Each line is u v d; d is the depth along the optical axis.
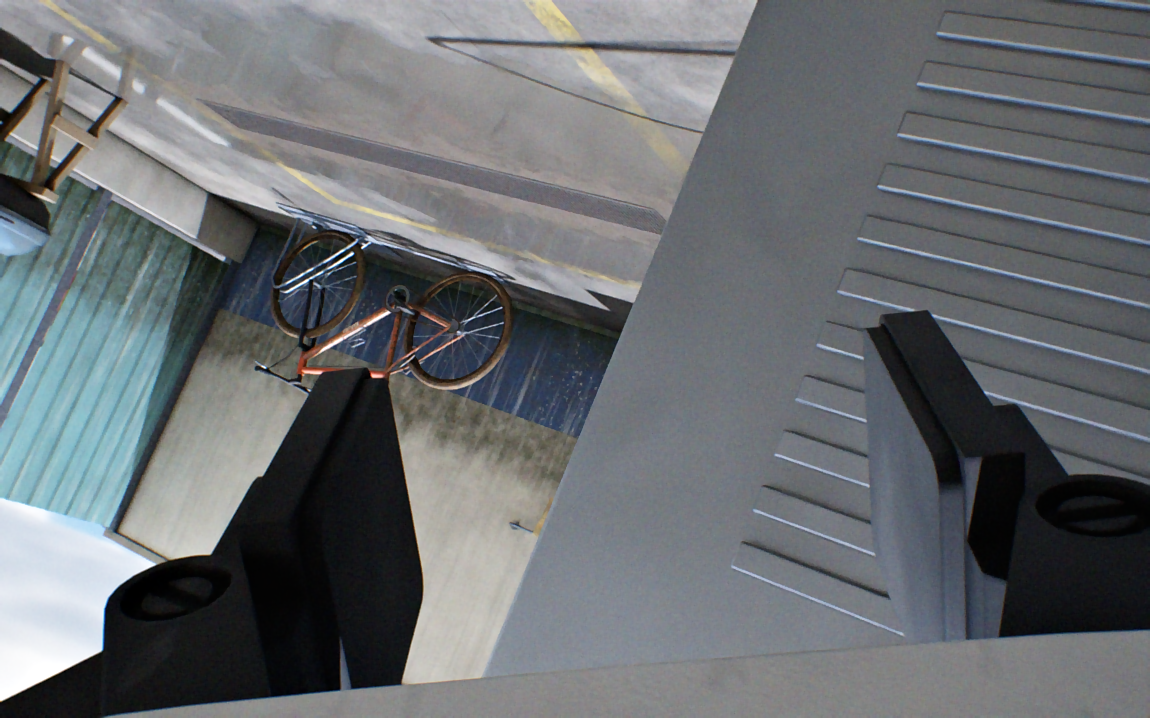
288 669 0.114
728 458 0.537
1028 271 0.501
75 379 7.815
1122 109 0.505
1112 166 0.500
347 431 0.136
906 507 0.131
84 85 6.518
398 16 3.667
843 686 0.076
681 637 0.521
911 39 0.560
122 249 7.852
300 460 0.128
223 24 4.455
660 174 4.092
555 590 0.553
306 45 4.297
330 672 0.123
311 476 0.124
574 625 0.544
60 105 6.172
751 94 0.588
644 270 5.454
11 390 7.474
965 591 0.117
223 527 7.997
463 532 7.214
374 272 8.105
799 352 0.538
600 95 3.618
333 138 5.423
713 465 0.539
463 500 7.281
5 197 6.061
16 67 6.796
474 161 4.861
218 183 7.773
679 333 0.566
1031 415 0.488
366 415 0.140
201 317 8.484
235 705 0.083
